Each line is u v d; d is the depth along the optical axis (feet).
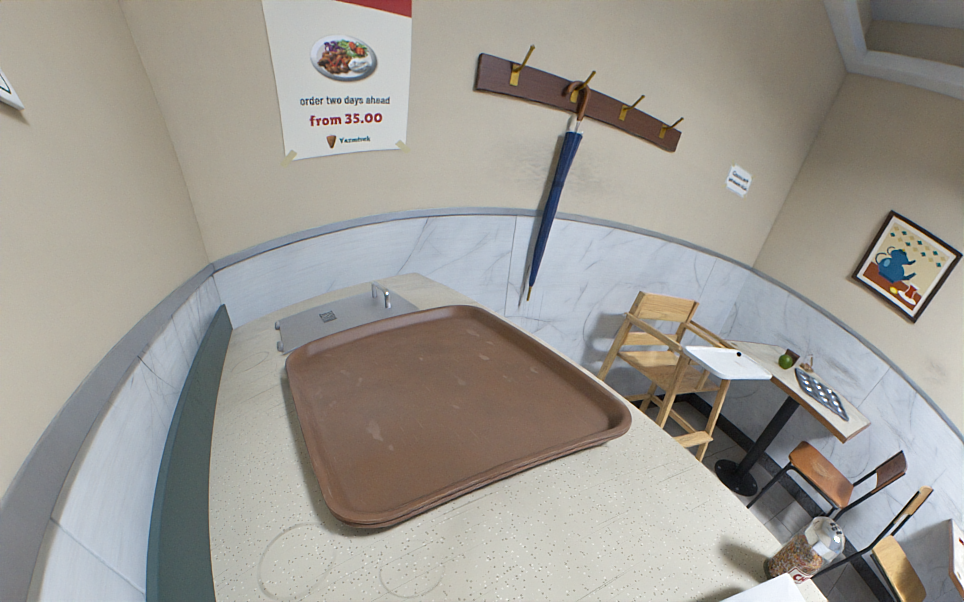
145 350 0.387
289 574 0.709
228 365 1.078
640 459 1.131
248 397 0.972
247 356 1.128
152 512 0.437
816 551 0.813
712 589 0.937
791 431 5.756
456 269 2.414
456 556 0.825
